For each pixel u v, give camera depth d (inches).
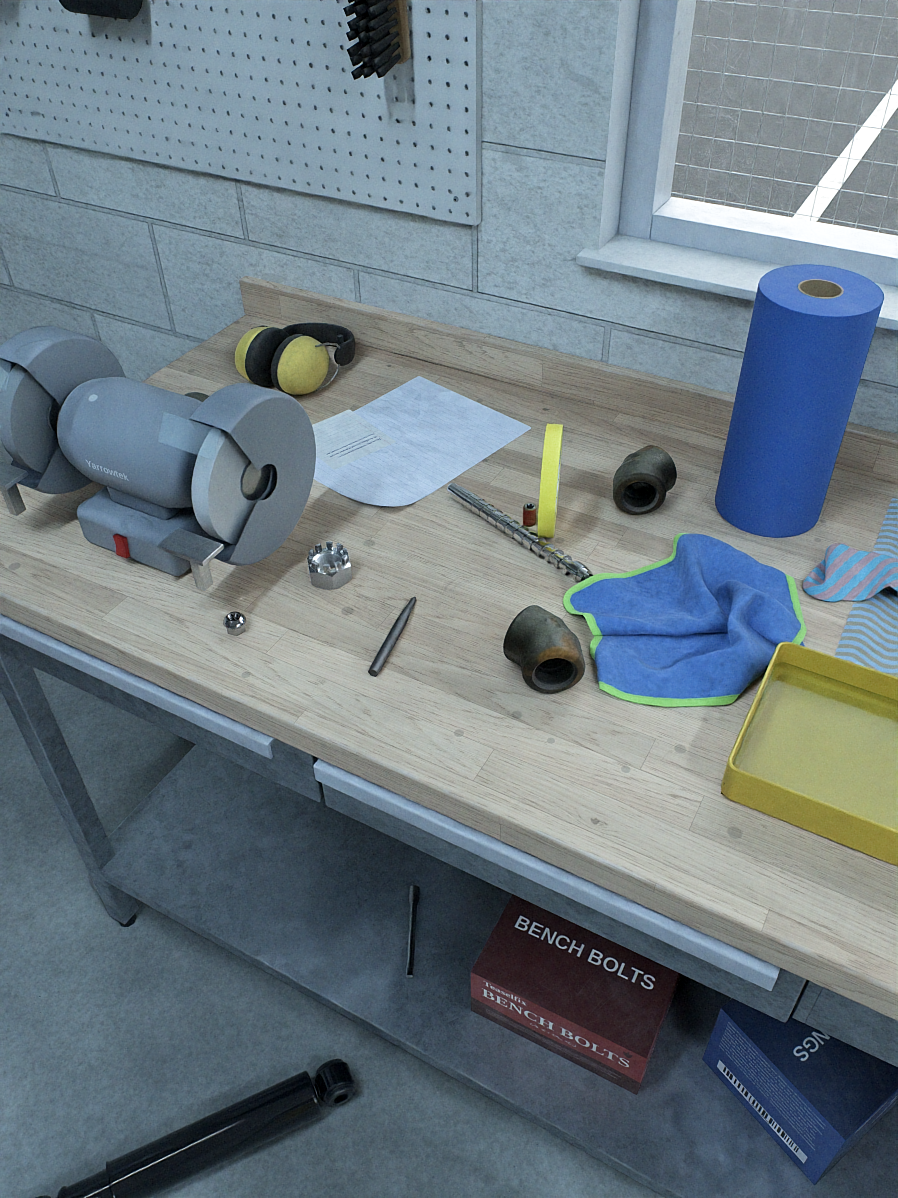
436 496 48.03
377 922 61.17
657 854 32.81
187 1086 61.51
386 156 51.26
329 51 49.26
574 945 54.81
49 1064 62.62
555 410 53.83
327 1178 57.53
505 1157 58.25
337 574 42.53
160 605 42.37
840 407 41.01
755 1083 50.67
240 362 54.15
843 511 46.72
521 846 34.55
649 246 49.66
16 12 57.47
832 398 40.44
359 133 51.22
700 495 47.82
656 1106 52.87
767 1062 48.75
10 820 76.61
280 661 39.76
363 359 58.39
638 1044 50.69
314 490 48.54
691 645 39.98
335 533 45.95
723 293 46.48
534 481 48.87
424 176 50.88
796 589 42.32
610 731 36.80
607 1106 52.91
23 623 43.71
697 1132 51.88
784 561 44.03
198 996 65.85
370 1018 56.66
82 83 58.26
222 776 69.78
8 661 51.29
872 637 40.30
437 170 50.31
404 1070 62.08
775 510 44.25
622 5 42.36
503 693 38.30
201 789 68.96
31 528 46.54
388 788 36.66
